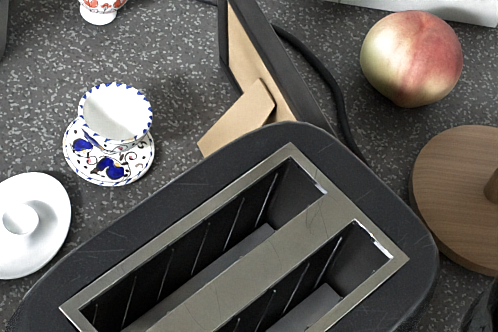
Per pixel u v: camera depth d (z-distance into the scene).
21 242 0.865
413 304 0.697
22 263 0.864
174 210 0.696
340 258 0.753
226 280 0.677
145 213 0.691
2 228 0.862
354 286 0.758
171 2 1.032
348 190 0.729
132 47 0.996
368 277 0.741
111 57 0.986
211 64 1.004
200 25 1.025
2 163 0.910
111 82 0.972
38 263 0.864
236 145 0.730
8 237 0.862
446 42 0.973
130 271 0.668
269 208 0.782
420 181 0.964
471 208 0.958
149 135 0.941
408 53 0.968
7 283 0.857
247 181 0.716
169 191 0.702
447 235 0.941
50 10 0.999
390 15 0.995
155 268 0.698
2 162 0.910
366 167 0.743
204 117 0.973
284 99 0.855
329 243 0.715
